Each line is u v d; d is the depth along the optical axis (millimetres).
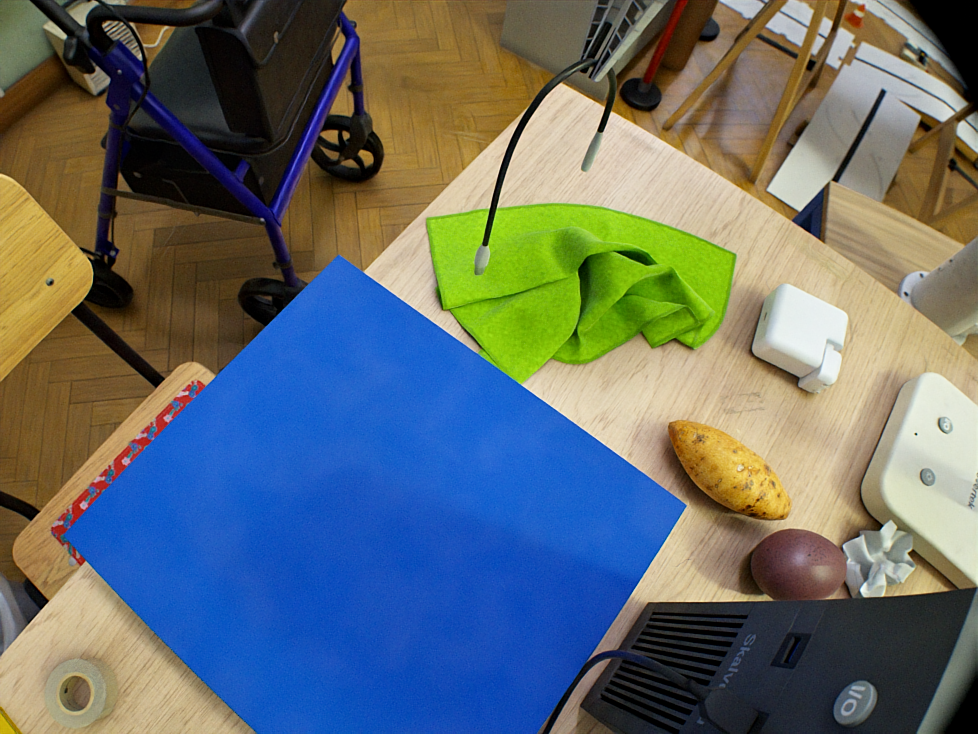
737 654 261
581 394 481
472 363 407
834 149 1491
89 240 1432
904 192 1511
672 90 1629
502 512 369
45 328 624
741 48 1239
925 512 412
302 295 427
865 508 444
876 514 432
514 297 506
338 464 381
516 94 1611
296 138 1030
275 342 413
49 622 414
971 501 414
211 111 836
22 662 403
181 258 1409
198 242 1426
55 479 1207
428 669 336
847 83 1532
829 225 756
